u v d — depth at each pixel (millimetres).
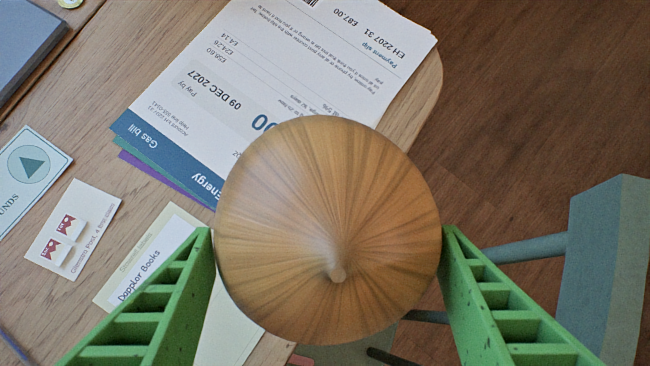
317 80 534
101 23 543
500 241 1259
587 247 385
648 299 1237
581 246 394
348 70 539
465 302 123
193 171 498
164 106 515
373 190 123
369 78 538
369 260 119
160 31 544
